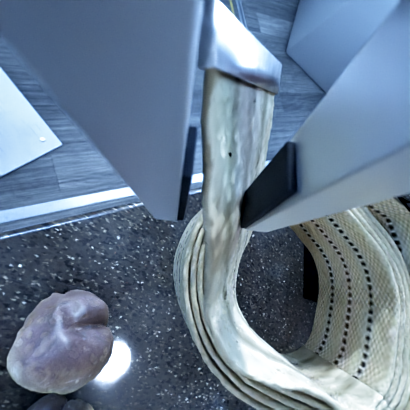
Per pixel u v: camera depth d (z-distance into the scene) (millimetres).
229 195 60
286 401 83
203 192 50
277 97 1695
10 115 880
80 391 158
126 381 173
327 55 1727
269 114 80
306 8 1799
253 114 65
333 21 1514
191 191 219
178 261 108
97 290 169
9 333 143
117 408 168
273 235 265
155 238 195
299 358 128
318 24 1564
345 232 115
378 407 89
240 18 1582
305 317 278
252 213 62
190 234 96
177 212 60
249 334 84
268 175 54
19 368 114
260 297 246
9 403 140
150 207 58
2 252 145
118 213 182
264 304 248
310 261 279
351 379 102
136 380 177
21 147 887
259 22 1678
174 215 63
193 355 202
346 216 108
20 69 921
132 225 187
